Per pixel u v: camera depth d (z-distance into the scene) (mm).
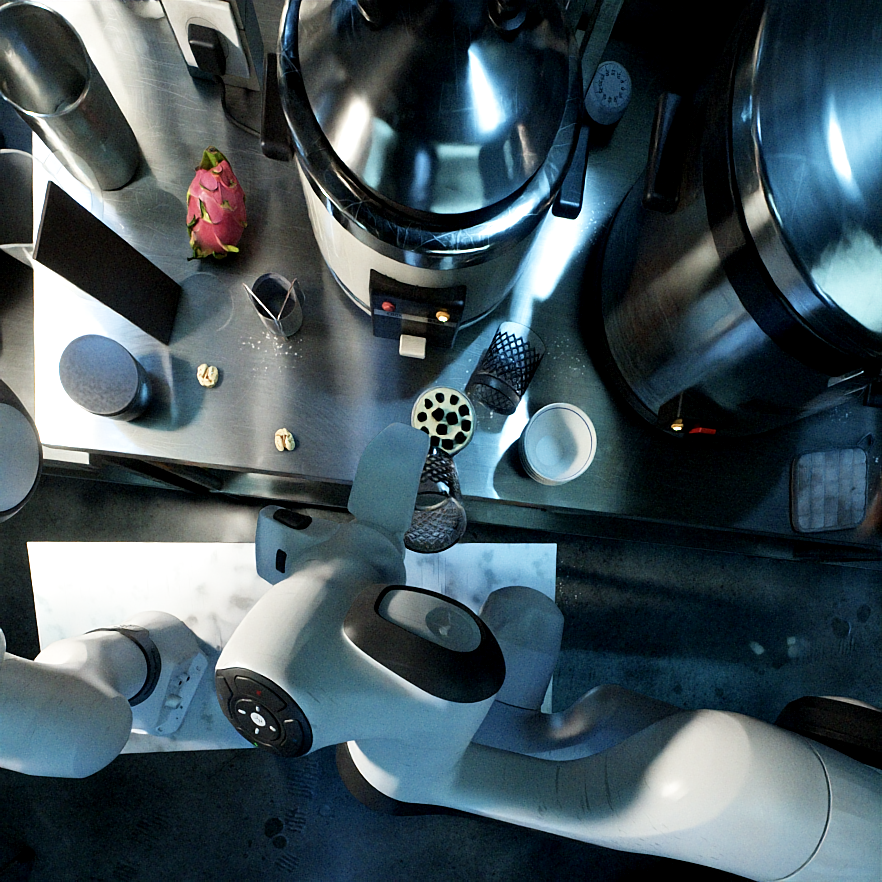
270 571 394
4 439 284
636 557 1667
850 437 848
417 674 275
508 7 422
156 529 1478
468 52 431
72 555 789
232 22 580
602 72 683
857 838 286
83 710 478
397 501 389
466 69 435
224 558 817
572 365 776
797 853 287
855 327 448
